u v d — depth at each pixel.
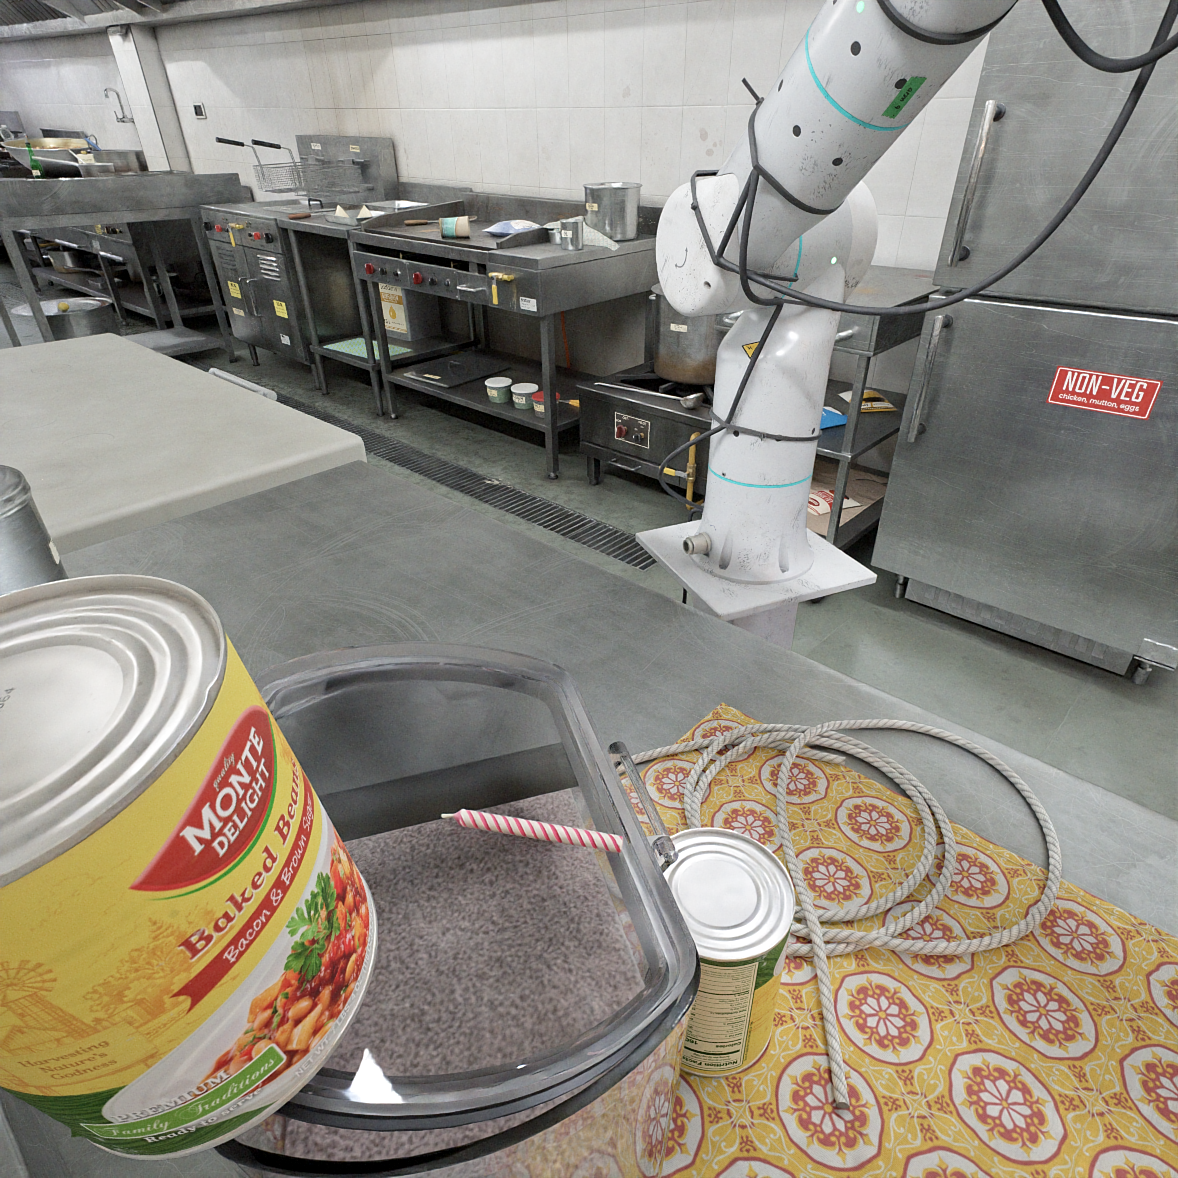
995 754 0.610
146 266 4.947
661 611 0.788
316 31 4.184
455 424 3.808
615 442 2.942
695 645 0.736
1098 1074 0.410
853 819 0.553
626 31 2.992
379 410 3.909
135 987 0.133
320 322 4.135
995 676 2.072
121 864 0.121
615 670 0.704
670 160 3.074
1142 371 1.674
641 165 3.170
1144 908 0.495
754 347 0.814
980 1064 0.414
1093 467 1.806
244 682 0.149
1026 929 0.473
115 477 1.091
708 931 0.367
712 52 2.802
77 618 0.156
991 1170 0.373
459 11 3.492
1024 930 0.472
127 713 0.134
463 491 3.156
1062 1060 0.416
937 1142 0.381
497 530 0.946
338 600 0.811
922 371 1.923
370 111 4.145
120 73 5.505
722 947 0.361
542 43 3.264
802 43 0.579
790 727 0.627
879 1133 0.385
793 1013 0.435
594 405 2.940
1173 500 1.730
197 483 1.075
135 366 1.568
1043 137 1.633
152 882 0.127
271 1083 0.170
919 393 1.943
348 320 4.248
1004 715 1.939
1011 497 1.951
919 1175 0.371
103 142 6.483
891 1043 0.422
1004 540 2.005
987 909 0.491
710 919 0.373
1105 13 1.504
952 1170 0.372
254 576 0.855
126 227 4.820
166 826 0.126
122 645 0.148
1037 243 0.531
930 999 0.443
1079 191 0.504
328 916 0.173
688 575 0.945
